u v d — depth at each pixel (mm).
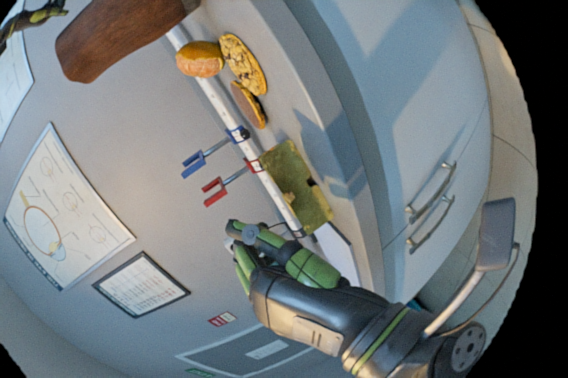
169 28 218
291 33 146
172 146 786
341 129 185
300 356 1738
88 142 694
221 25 218
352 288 123
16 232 679
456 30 187
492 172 451
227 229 194
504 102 219
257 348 1445
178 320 1123
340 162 197
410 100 216
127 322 1063
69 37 142
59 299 900
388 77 198
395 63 193
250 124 517
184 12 206
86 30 147
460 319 830
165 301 1036
